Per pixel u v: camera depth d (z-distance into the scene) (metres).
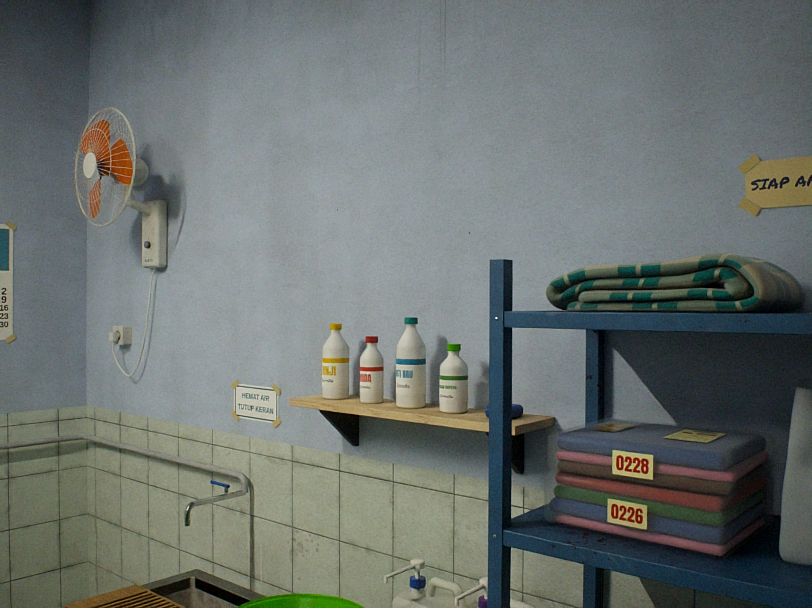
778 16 1.387
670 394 1.523
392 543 2.002
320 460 2.179
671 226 1.523
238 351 2.424
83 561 3.058
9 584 2.826
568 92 1.672
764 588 1.029
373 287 2.047
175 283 2.655
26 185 2.881
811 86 1.352
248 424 2.391
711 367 1.470
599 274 1.264
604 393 1.616
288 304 2.269
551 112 1.699
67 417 3.011
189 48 2.609
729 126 1.447
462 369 1.741
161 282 2.713
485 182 1.814
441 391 1.753
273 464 2.313
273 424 2.307
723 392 1.455
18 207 2.859
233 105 2.446
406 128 1.974
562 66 1.681
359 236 2.081
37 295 2.918
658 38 1.538
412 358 1.817
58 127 2.977
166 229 2.680
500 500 1.308
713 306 1.138
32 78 2.893
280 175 2.294
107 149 2.564
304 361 2.223
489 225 1.807
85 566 3.064
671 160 1.522
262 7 2.355
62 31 2.982
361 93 2.078
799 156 1.366
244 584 2.407
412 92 1.961
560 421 1.684
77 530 3.040
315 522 2.193
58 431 2.982
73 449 3.030
